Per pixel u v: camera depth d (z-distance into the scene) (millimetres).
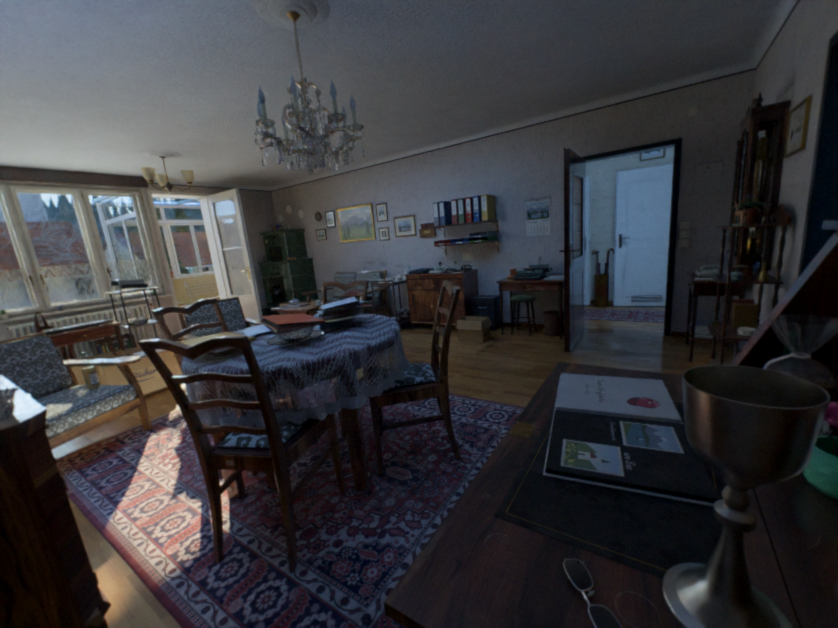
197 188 6030
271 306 7085
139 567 1554
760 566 498
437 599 494
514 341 4289
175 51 2241
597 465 716
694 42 2739
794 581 474
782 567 494
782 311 922
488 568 533
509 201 4622
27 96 2634
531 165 4379
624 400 968
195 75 2554
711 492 620
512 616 463
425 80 2970
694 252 3700
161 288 5696
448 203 4927
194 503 1932
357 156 5284
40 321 3680
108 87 2611
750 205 2263
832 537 531
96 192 4994
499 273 4914
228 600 1367
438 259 5396
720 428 366
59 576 1054
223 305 3808
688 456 718
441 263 5373
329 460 2211
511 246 4739
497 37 2418
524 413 975
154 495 2029
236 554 1575
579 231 3946
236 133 3829
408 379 2025
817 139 1778
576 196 3777
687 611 439
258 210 6956
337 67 2624
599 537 567
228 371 1575
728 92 3303
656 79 3399
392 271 5930
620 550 541
